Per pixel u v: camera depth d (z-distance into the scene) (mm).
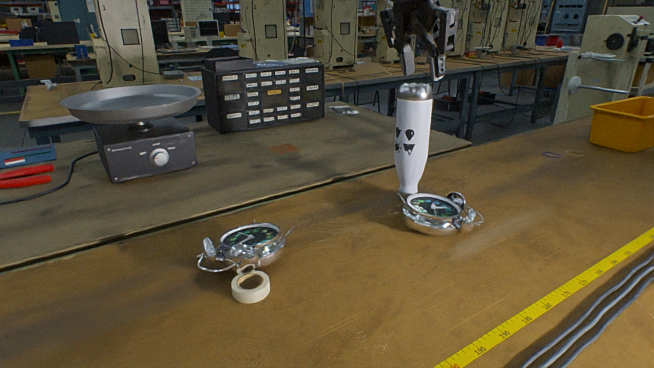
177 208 872
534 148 1223
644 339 520
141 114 913
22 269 671
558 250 711
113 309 579
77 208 875
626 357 493
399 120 813
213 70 1332
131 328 544
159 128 1067
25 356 502
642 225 789
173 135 1020
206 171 1070
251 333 534
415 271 657
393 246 727
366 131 1405
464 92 3905
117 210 865
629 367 480
